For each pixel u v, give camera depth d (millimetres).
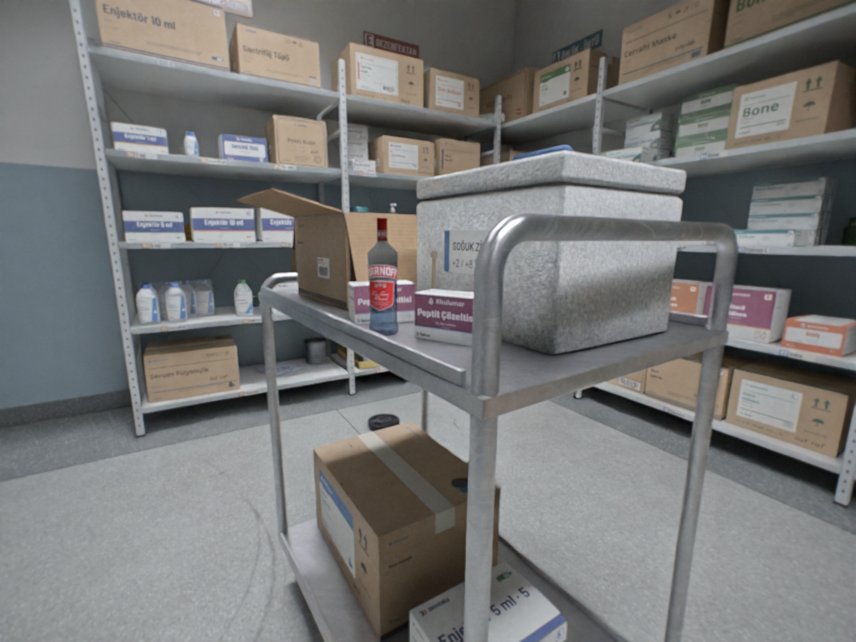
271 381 1028
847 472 1471
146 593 1117
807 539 1329
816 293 1843
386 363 487
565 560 1230
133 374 1913
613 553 1258
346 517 922
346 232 721
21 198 1963
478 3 2988
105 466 1724
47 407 2141
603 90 2119
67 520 1403
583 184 460
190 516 1417
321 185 2605
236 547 1277
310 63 2120
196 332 2431
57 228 2043
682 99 1971
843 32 1481
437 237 637
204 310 2153
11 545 1297
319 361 2631
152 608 1073
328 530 1057
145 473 1672
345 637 834
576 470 1705
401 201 2951
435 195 632
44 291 2060
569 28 2776
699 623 1036
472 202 558
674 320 670
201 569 1194
